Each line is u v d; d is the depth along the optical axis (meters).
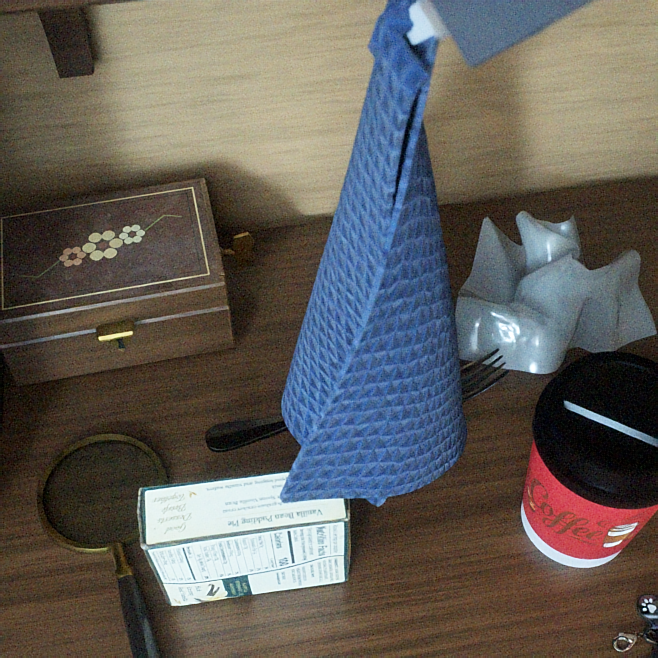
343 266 0.408
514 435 0.606
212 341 0.628
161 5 0.569
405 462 0.459
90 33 0.576
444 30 0.247
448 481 0.586
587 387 0.483
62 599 0.541
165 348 0.622
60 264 0.593
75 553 0.558
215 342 0.629
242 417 0.615
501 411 0.617
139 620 0.519
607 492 0.463
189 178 0.686
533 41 0.639
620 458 0.462
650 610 0.531
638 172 0.763
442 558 0.555
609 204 0.732
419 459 0.468
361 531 0.566
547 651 0.521
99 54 0.589
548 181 0.754
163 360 0.643
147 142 0.652
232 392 0.627
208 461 0.595
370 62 0.630
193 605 0.538
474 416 0.615
